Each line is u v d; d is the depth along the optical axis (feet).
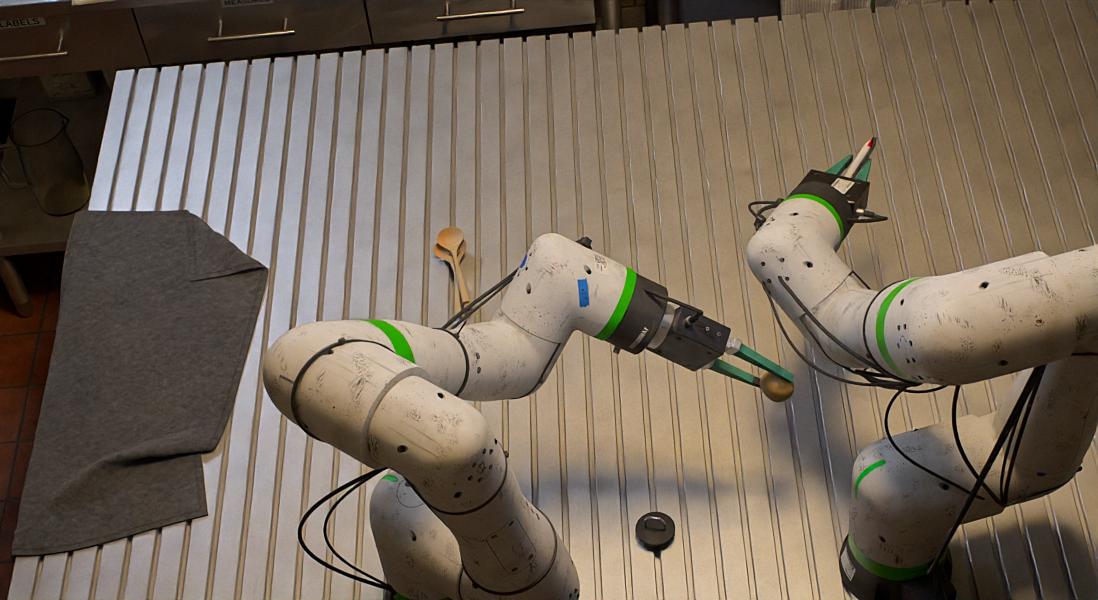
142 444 8.891
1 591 11.651
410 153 10.177
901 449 7.496
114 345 9.376
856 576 7.942
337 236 9.786
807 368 8.894
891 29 10.534
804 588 8.055
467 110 10.378
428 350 6.898
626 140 10.154
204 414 9.012
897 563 7.692
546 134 10.186
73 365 9.307
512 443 8.740
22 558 8.532
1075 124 9.876
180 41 11.293
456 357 7.121
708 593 8.081
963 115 9.999
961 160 9.798
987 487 7.432
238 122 10.479
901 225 9.483
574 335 9.167
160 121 10.543
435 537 7.441
